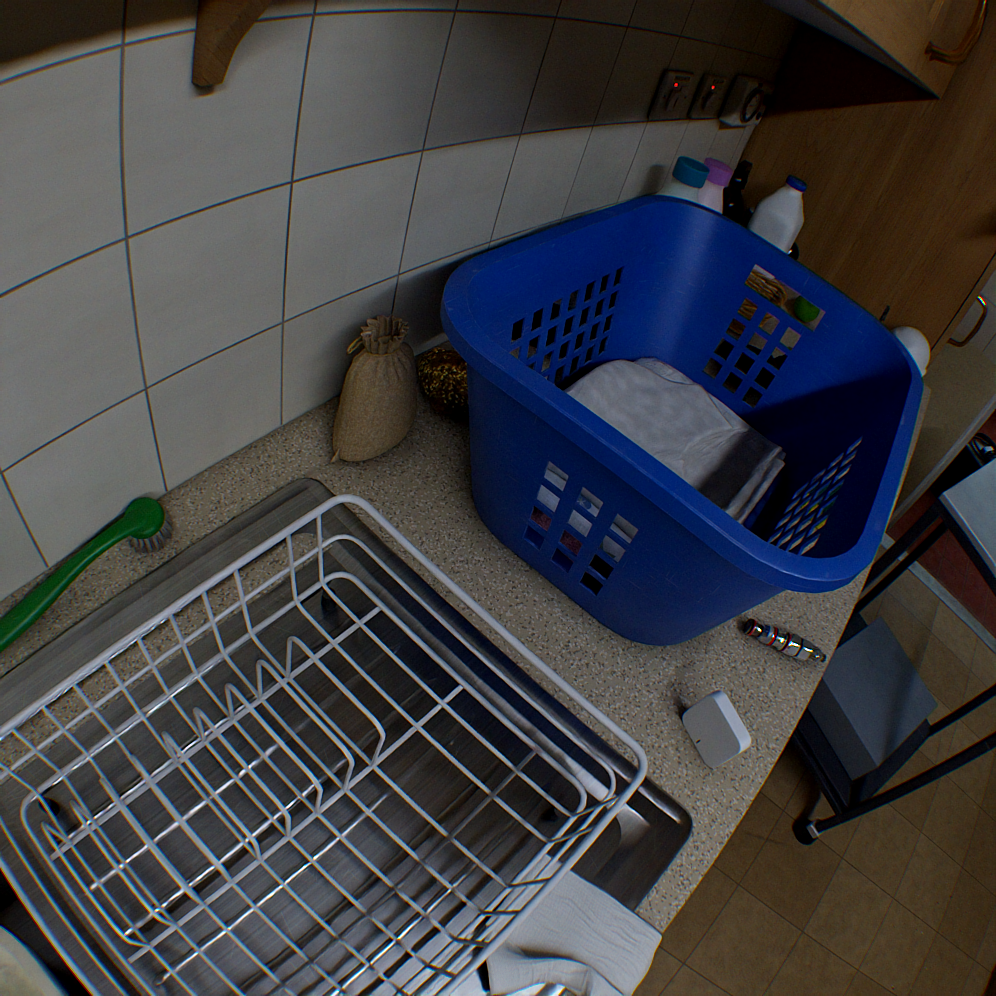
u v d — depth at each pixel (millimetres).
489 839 484
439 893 444
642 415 769
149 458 559
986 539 923
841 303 727
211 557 575
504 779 499
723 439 792
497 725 550
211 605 549
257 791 462
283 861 432
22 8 202
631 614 586
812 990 1141
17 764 346
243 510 619
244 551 589
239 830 438
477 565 645
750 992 1134
